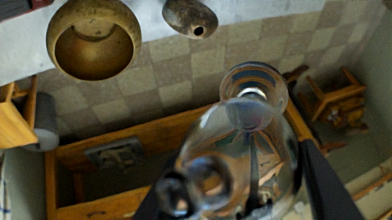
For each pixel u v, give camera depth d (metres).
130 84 1.596
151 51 1.432
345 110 2.035
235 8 0.403
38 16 0.291
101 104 1.652
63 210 1.316
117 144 1.710
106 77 0.334
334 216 0.053
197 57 1.602
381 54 1.868
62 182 1.728
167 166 0.088
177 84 1.757
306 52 1.941
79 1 0.237
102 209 1.336
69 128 1.737
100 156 1.726
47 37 0.246
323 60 2.127
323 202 0.058
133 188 1.981
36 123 1.200
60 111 1.557
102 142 1.695
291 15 1.543
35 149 1.281
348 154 2.131
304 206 1.875
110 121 1.840
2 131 0.906
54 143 1.314
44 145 1.279
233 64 1.777
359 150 2.150
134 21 0.278
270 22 1.542
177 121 1.794
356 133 2.024
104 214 1.320
